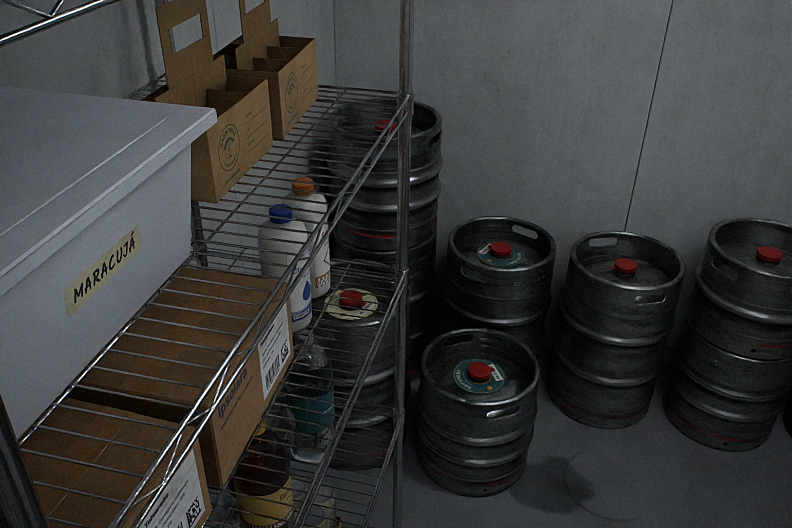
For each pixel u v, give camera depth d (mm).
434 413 2166
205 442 973
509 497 2269
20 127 718
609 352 2347
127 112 755
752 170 2337
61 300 598
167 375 984
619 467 2376
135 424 906
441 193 2661
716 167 2361
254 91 1003
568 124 2409
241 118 974
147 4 1363
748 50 2156
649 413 2589
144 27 1364
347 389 2160
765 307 2127
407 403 2623
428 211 2369
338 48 2470
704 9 2128
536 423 2543
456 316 2479
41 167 639
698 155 2355
